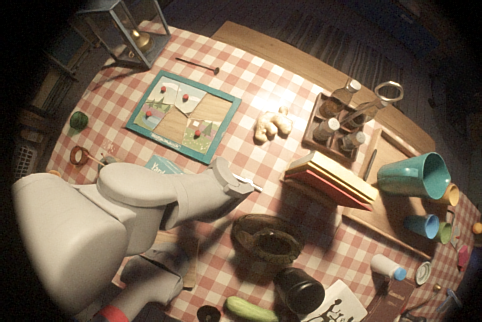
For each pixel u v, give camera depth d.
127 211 0.109
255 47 0.837
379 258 0.439
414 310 0.453
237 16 1.369
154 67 0.461
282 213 0.449
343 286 0.404
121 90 0.441
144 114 0.431
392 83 0.248
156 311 1.000
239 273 0.418
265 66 0.497
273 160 0.463
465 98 1.378
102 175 0.107
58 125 1.069
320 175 0.318
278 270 0.429
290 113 0.485
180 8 1.327
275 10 1.426
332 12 1.515
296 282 0.350
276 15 1.416
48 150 1.031
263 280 0.422
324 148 0.457
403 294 0.434
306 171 0.294
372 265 0.445
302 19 1.433
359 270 0.451
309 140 0.451
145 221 0.123
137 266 0.269
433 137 1.454
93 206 0.079
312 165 0.295
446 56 1.469
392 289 0.432
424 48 1.381
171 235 0.400
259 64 0.496
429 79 1.578
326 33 1.441
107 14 0.232
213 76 0.475
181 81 0.453
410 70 1.541
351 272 0.448
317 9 1.494
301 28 1.415
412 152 0.482
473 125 1.556
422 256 0.464
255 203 0.445
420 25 1.174
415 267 0.473
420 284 0.443
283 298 0.350
